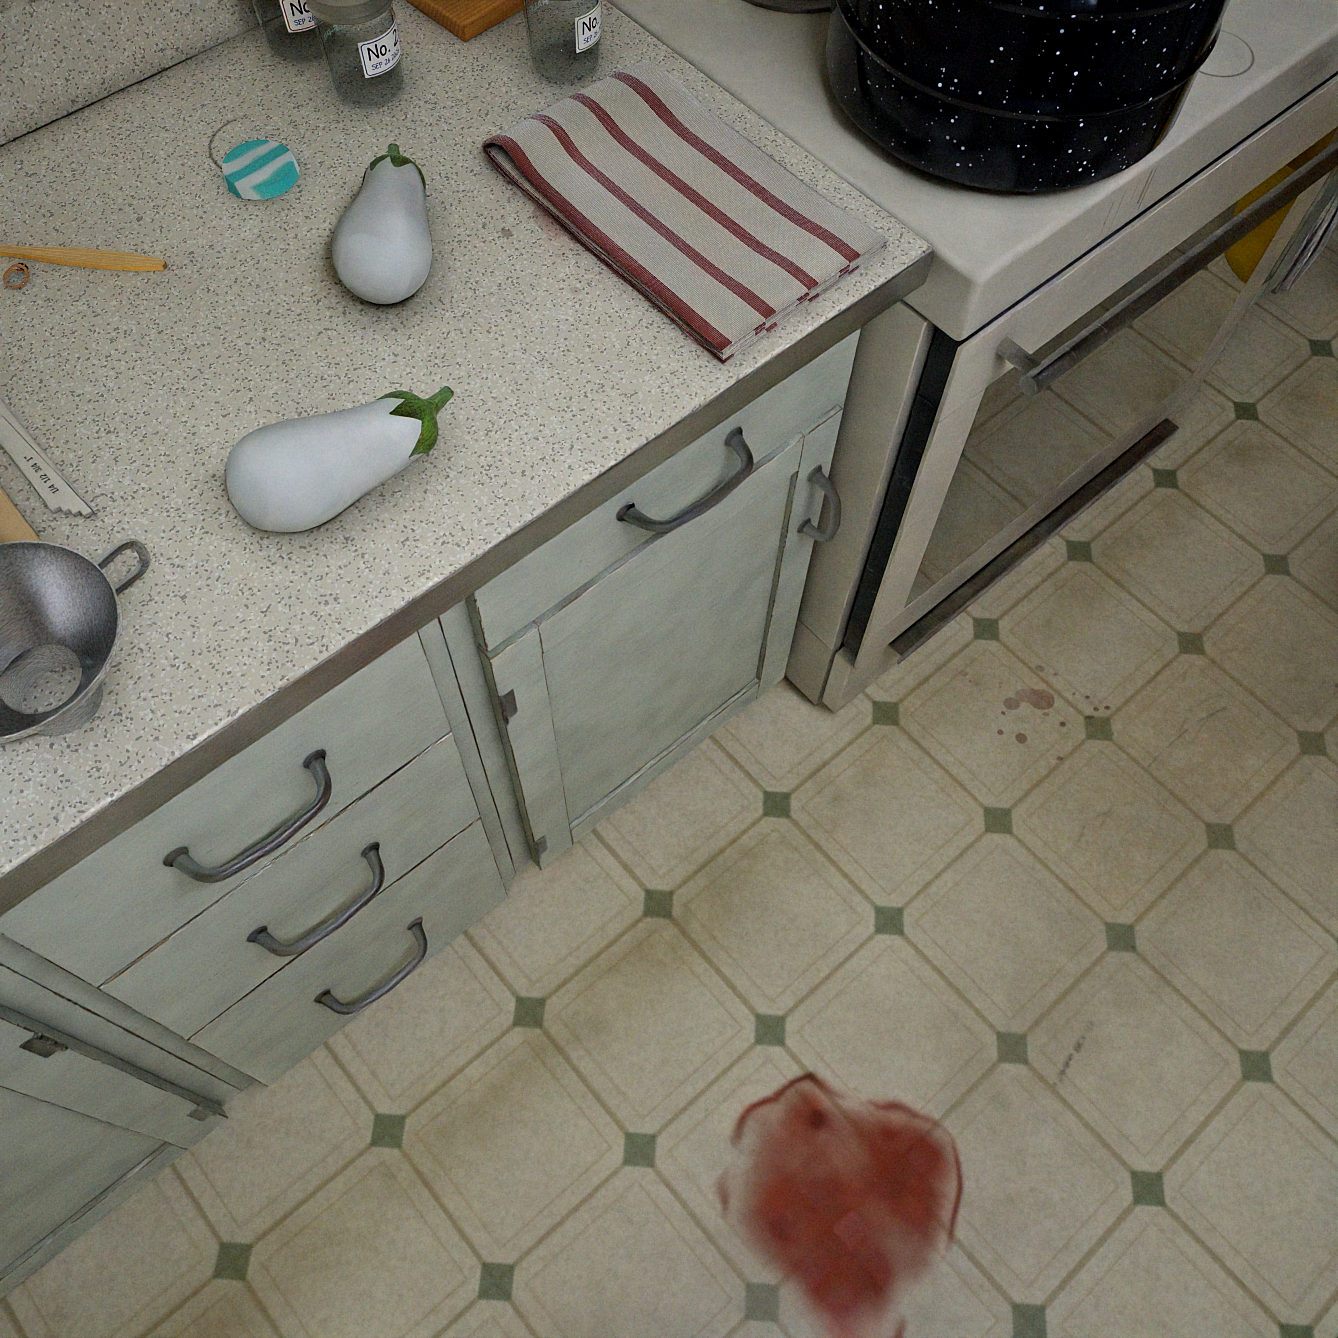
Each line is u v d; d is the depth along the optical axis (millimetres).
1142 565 1950
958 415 1189
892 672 1848
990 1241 1478
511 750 1237
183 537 856
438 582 846
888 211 1043
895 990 1620
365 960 1370
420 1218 1478
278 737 913
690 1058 1574
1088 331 1130
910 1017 1604
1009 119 963
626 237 981
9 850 745
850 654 1637
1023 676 1849
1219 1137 1540
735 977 1624
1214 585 1934
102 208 1009
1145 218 1161
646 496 1047
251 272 978
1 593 762
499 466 891
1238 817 1747
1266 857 1719
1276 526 1991
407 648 951
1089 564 1948
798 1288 1450
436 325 955
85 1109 1141
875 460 1281
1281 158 1320
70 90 1047
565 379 931
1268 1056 1589
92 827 767
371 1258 1456
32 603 768
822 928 1658
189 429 901
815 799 1748
